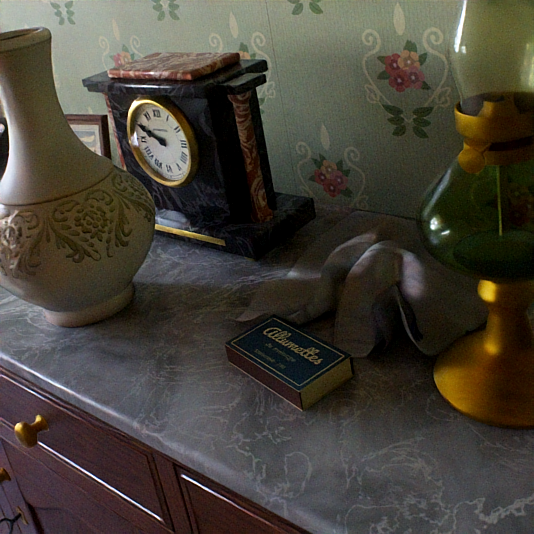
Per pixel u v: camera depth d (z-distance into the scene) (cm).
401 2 83.5
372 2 85.9
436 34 82.2
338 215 96.5
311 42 94.2
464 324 67.5
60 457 84.2
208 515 65.6
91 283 75.8
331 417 60.3
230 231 87.9
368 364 66.0
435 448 55.1
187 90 82.9
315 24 92.6
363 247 80.2
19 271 74.0
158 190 97.5
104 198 76.2
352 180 99.0
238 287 83.3
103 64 125.2
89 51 126.3
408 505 50.6
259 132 91.8
